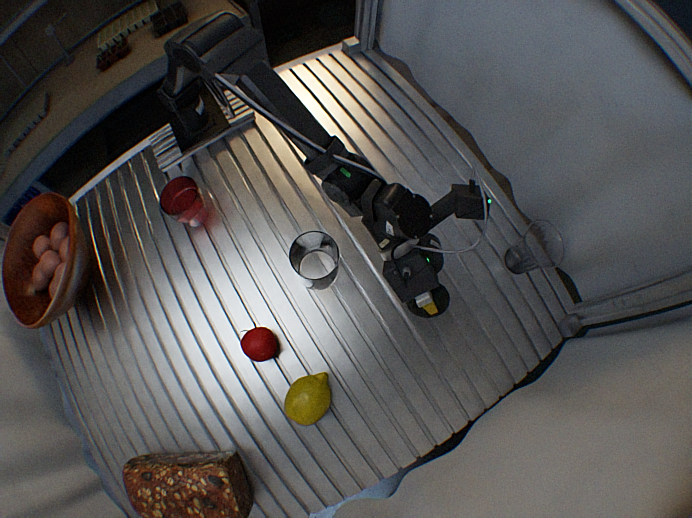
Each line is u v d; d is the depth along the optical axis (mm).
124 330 598
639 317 521
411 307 519
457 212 424
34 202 488
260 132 720
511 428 434
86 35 1005
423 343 592
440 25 547
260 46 337
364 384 572
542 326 598
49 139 887
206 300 607
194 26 313
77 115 908
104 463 501
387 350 588
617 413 261
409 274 446
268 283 618
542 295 615
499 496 311
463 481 401
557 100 420
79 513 340
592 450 242
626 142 326
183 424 547
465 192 428
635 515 107
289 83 747
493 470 379
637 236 382
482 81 562
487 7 408
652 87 224
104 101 933
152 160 691
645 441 175
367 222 464
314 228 646
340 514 473
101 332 583
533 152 562
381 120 717
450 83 646
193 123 634
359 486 520
